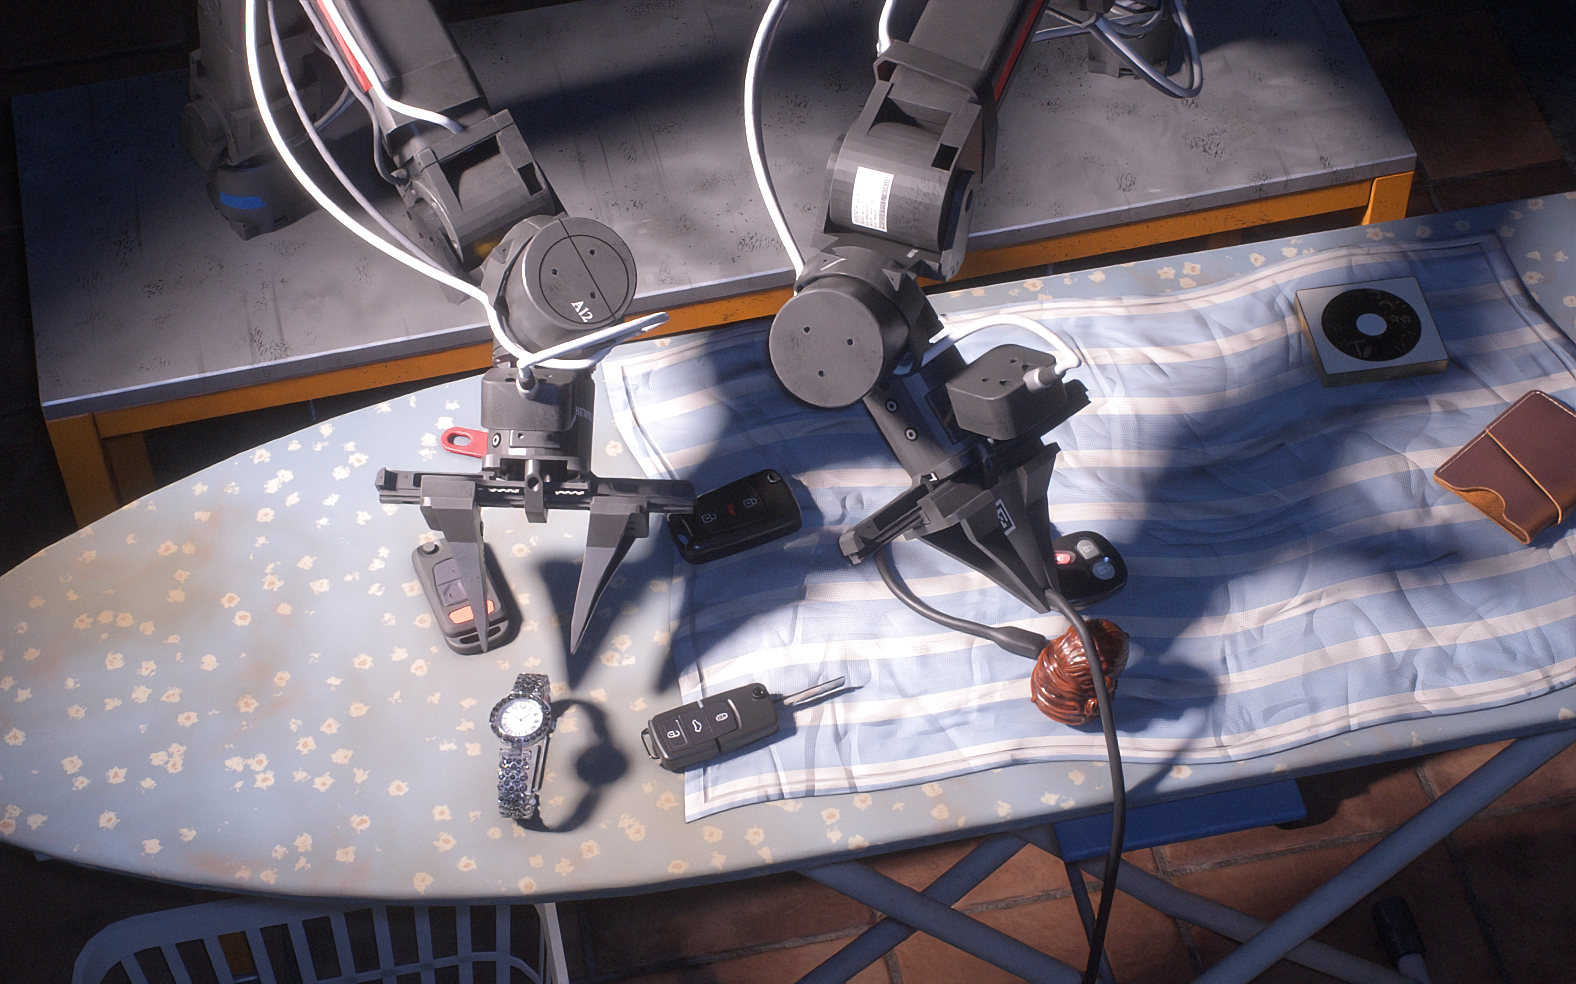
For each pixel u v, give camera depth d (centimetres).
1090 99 206.2
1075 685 159.9
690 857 157.9
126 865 158.6
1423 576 168.9
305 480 175.1
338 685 165.5
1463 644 165.7
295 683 165.7
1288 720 162.6
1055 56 209.1
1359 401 177.4
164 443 292.7
